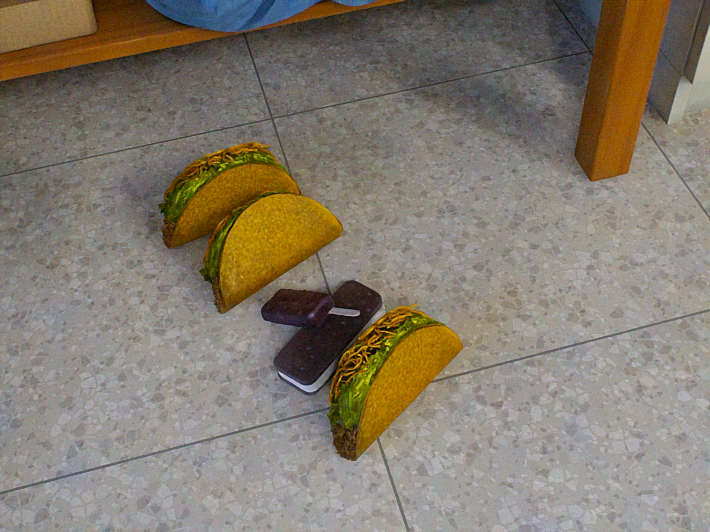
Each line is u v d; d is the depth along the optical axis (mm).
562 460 803
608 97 923
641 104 942
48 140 1094
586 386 849
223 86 1144
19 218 1015
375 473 803
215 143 1079
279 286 939
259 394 859
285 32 1209
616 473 793
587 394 844
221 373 875
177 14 936
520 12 1214
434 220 988
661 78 1054
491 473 798
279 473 807
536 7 1220
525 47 1168
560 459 804
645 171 1020
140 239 988
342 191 1021
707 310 898
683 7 976
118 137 1093
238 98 1128
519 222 981
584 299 913
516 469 800
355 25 1212
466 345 884
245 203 932
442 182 1023
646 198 995
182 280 950
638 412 830
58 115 1122
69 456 826
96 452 827
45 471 818
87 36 936
